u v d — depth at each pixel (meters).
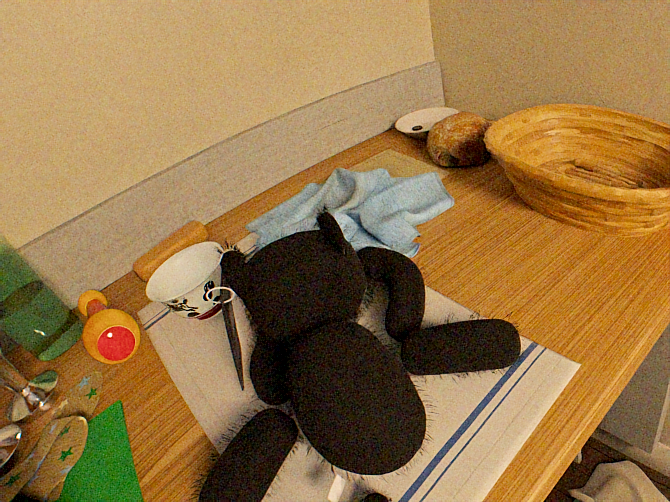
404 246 0.370
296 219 0.388
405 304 0.297
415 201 0.452
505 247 0.411
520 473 0.244
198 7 0.287
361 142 0.571
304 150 0.483
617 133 0.539
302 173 0.489
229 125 0.382
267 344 0.238
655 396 0.828
